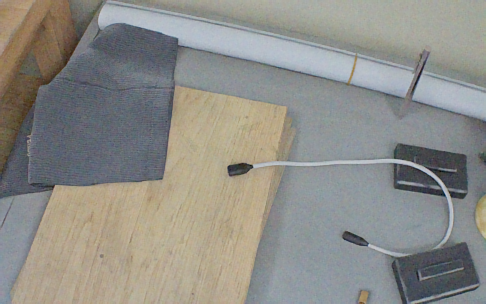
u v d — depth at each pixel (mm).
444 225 683
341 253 663
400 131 757
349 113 771
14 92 1055
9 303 615
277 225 680
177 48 802
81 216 640
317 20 837
